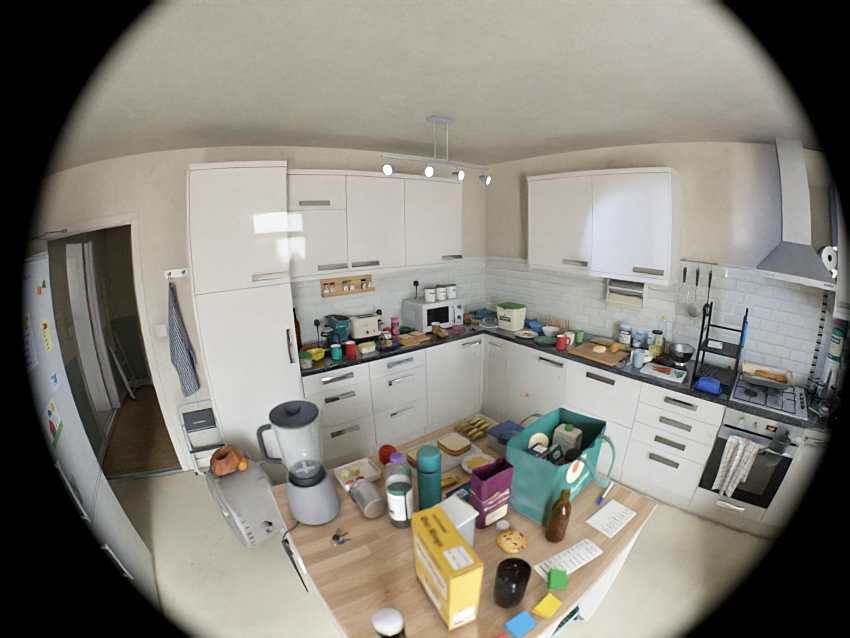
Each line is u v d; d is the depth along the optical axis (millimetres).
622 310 2547
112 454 1990
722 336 1873
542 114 1818
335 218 2376
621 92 1328
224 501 1394
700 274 1979
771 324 1545
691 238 2001
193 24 614
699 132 1607
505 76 1330
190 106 1231
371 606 615
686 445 1661
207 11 580
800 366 1338
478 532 885
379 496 955
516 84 1412
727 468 1364
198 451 2114
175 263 1986
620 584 1250
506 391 2946
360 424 2456
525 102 1644
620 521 839
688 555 1274
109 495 984
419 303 2951
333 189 2328
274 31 821
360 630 536
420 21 888
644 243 2042
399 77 1348
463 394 3057
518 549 798
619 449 2073
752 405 1313
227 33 745
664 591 1088
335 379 2257
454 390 2981
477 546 829
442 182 2882
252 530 1418
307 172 2186
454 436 1363
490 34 969
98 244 2689
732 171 1636
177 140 1653
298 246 2247
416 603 633
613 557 708
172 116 1271
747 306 1697
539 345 2588
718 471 1400
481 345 3095
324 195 2296
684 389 1666
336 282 2772
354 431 2433
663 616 917
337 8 762
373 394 2489
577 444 1080
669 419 1746
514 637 512
